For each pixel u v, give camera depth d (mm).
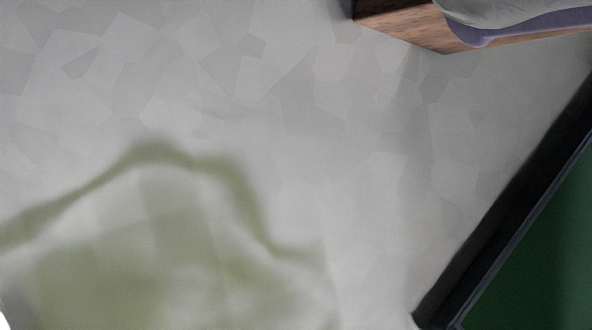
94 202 374
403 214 418
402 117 419
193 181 388
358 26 413
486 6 98
